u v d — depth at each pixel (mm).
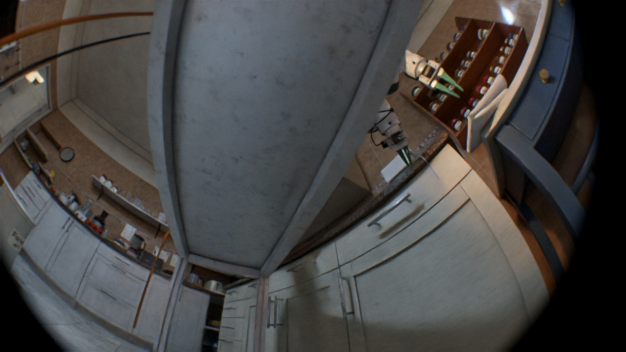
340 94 315
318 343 378
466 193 328
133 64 2031
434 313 213
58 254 576
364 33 263
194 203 463
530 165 174
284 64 291
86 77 2029
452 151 423
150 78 258
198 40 268
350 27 259
